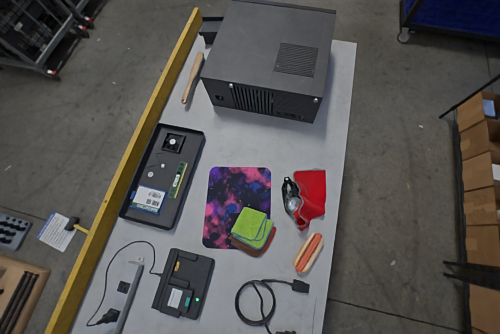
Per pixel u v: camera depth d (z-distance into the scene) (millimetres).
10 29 1714
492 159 1340
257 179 733
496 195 1303
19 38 1724
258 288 628
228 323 601
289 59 693
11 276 1480
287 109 749
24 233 1556
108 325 580
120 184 701
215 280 639
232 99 769
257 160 760
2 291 1441
